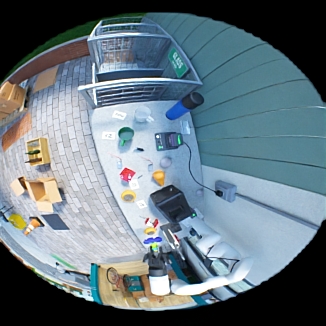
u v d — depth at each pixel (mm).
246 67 177
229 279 131
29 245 862
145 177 611
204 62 316
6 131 687
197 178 705
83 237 1326
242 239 382
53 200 942
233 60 195
